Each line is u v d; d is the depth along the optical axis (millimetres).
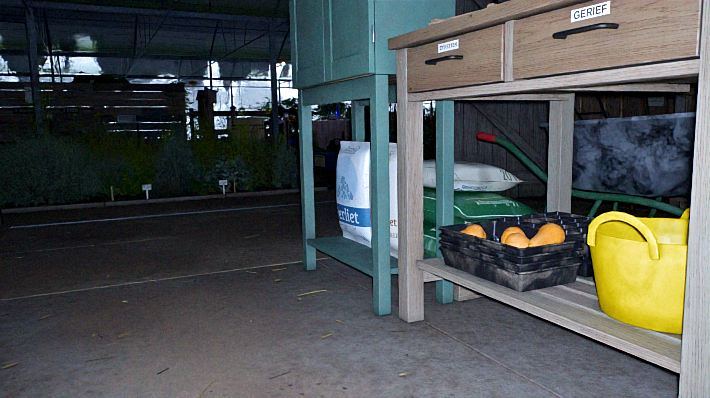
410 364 1445
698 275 890
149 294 2110
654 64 937
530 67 1188
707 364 888
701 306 890
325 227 3475
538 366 1418
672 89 1484
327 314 1847
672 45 900
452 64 1437
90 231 3491
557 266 1410
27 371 1449
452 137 1866
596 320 1174
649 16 932
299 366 1447
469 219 1961
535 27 1166
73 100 10550
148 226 3643
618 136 2095
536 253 1380
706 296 881
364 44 1719
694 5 863
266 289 2150
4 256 2828
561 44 1107
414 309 1755
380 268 1802
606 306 1194
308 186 2379
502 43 1263
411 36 1548
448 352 1517
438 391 1295
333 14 1928
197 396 1293
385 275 1813
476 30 1368
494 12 1233
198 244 3023
